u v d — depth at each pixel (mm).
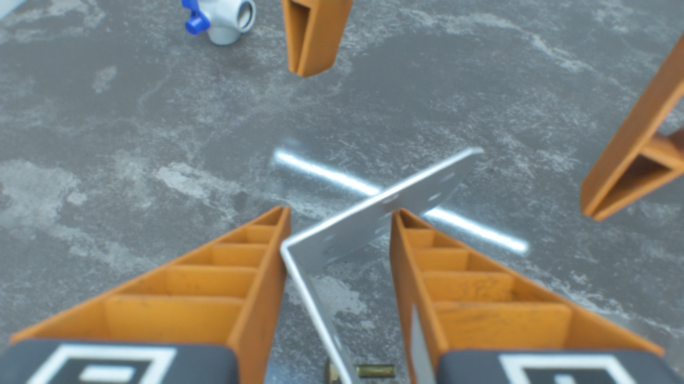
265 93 509
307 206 426
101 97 511
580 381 62
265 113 492
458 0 598
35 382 59
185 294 96
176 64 539
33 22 593
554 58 532
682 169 84
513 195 428
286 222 128
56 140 477
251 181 443
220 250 107
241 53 547
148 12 597
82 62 545
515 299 95
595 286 377
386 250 400
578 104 491
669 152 87
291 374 344
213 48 553
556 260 391
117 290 84
